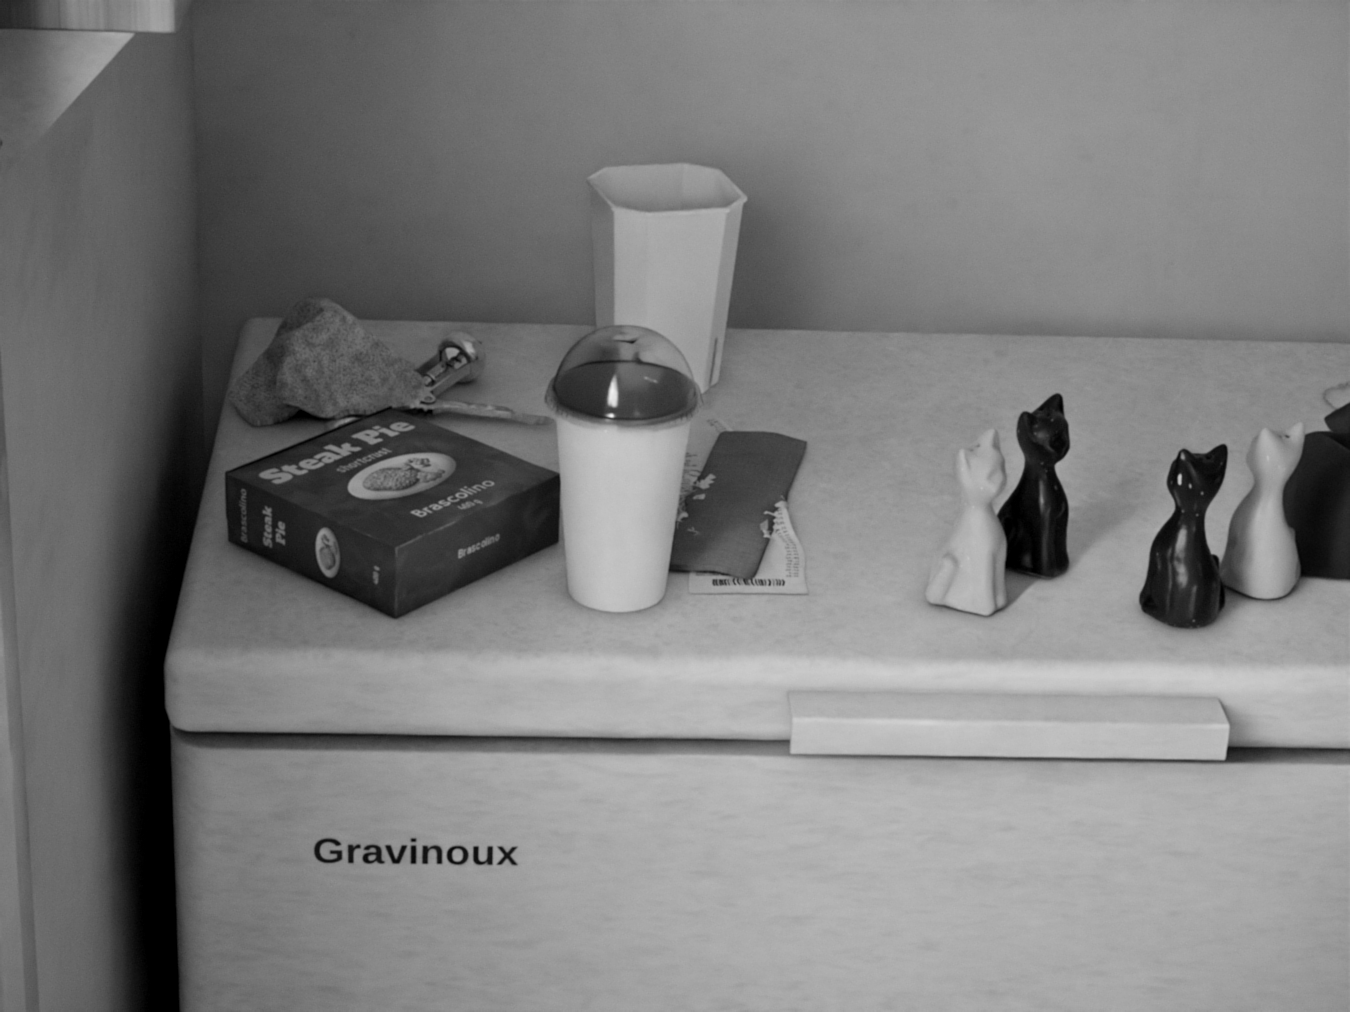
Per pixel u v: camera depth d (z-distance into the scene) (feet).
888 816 5.904
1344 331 7.778
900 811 5.901
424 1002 6.045
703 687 5.740
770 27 7.342
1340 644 5.913
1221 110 7.494
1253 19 7.394
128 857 6.291
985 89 7.439
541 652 5.734
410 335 7.156
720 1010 6.089
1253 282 7.704
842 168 7.512
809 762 5.841
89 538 5.585
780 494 6.386
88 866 5.662
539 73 7.364
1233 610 6.027
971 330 7.725
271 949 5.971
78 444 5.413
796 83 7.408
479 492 5.995
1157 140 7.521
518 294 7.619
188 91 7.196
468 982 6.029
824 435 6.729
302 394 6.585
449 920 5.961
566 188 7.500
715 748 5.850
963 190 7.554
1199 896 6.024
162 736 6.901
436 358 6.868
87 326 5.501
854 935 6.025
